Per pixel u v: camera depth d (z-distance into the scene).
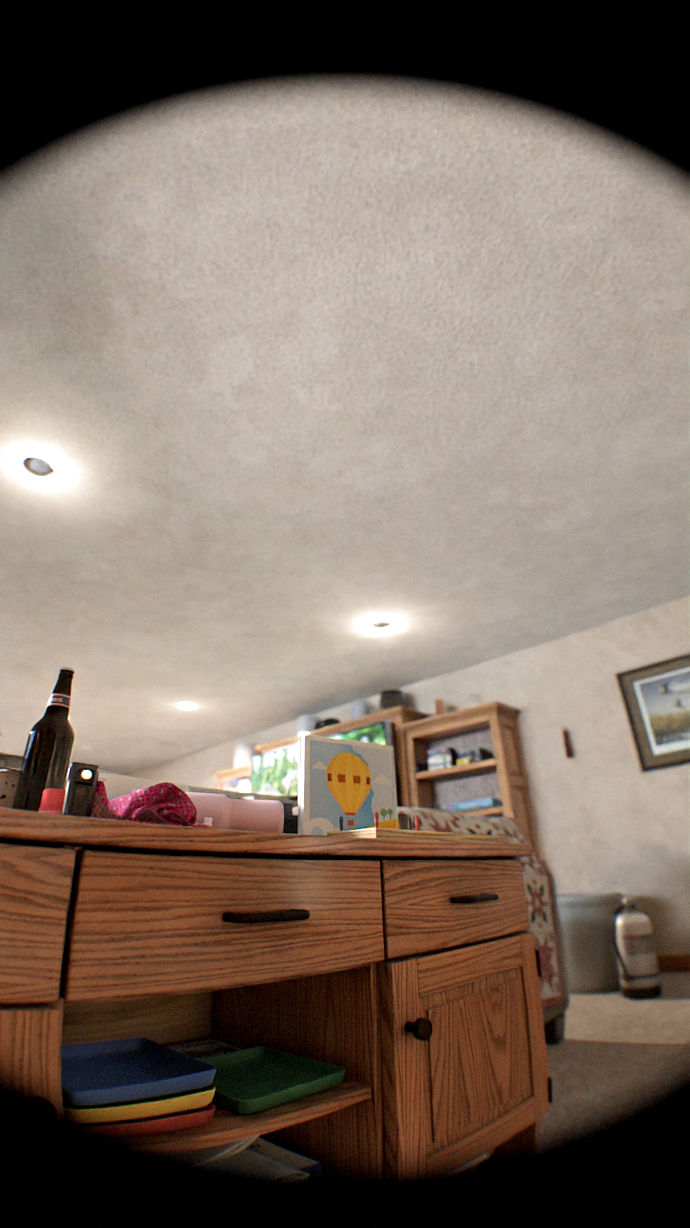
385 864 0.716
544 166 1.144
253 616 3.373
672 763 2.943
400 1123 0.549
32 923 0.396
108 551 2.681
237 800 0.802
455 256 1.389
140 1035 0.727
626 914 2.317
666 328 1.572
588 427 1.984
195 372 1.736
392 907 0.693
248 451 2.082
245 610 3.297
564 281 1.448
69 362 1.664
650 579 3.043
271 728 5.808
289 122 1.054
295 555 2.755
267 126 1.061
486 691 4.059
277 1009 0.729
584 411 1.911
